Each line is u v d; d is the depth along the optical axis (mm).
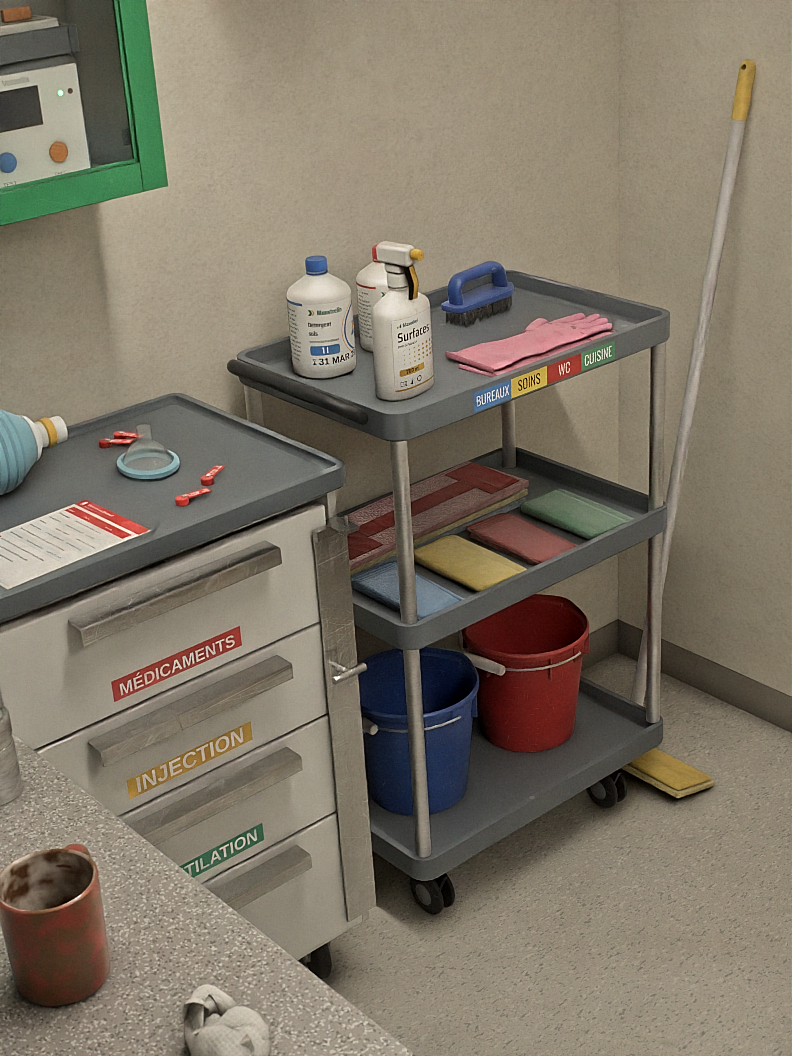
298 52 2461
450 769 2694
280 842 2308
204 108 2381
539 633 2974
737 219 2838
